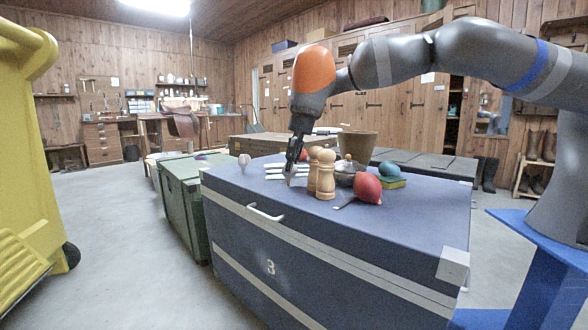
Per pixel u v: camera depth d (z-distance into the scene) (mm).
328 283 488
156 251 1277
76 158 3641
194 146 4913
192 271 1117
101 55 3711
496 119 2218
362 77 532
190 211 1039
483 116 2307
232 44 5734
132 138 4401
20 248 709
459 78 2413
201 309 874
